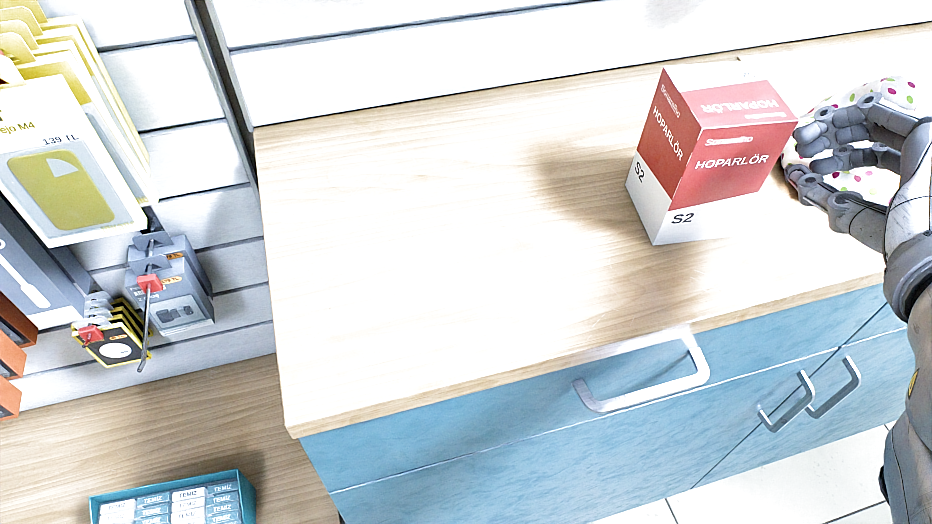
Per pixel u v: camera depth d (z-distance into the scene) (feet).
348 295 1.732
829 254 1.864
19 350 2.457
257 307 2.997
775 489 4.236
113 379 3.120
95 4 1.690
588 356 1.676
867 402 3.443
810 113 2.087
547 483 2.720
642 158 1.871
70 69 1.523
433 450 1.962
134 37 1.796
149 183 1.900
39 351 2.780
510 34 2.177
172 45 1.852
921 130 1.170
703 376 1.855
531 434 2.119
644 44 2.391
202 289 2.532
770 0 2.394
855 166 1.465
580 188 2.024
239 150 2.220
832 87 2.403
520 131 2.203
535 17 2.150
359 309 1.703
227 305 2.917
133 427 3.084
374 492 2.126
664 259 1.839
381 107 2.276
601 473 2.868
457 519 2.765
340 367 1.587
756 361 2.218
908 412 0.956
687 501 4.176
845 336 2.306
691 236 1.863
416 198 1.980
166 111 2.019
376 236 1.874
